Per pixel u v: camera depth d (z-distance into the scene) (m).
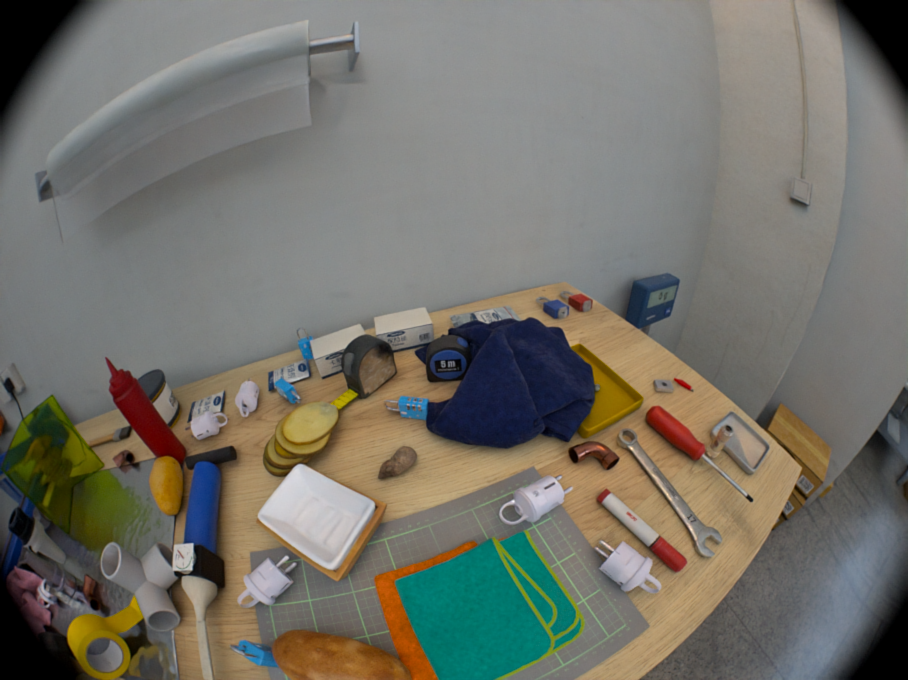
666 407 0.408
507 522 0.276
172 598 0.167
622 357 0.515
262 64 0.235
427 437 0.405
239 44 0.196
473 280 0.712
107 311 0.358
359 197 0.519
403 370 0.521
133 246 0.344
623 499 0.302
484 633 0.192
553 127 0.572
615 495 0.309
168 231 0.376
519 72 0.475
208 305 0.486
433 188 0.564
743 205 0.805
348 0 0.280
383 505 0.284
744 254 0.880
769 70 0.373
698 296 1.176
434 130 0.499
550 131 0.576
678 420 0.384
